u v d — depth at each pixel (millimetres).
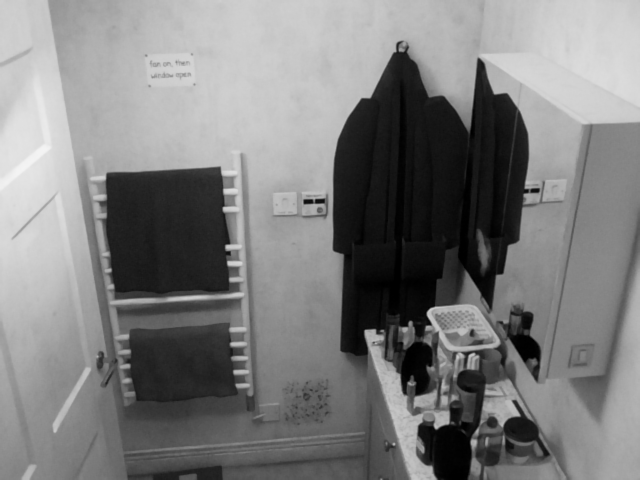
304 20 2209
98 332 2018
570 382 1789
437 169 2354
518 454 1817
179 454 2921
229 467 2980
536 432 1800
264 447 2957
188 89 2265
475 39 2298
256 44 2225
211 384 2676
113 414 2163
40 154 1627
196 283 2478
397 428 1960
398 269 2565
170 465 2939
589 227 1425
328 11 2205
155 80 2239
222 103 2298
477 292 2474
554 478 1755
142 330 2559
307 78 2292
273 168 2419
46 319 1680
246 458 2969
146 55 2199
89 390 1961
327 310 2704
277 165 2416
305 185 2461
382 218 2399
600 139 1340
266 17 2192
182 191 2322
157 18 2157
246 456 2964
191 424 2877
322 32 2232
